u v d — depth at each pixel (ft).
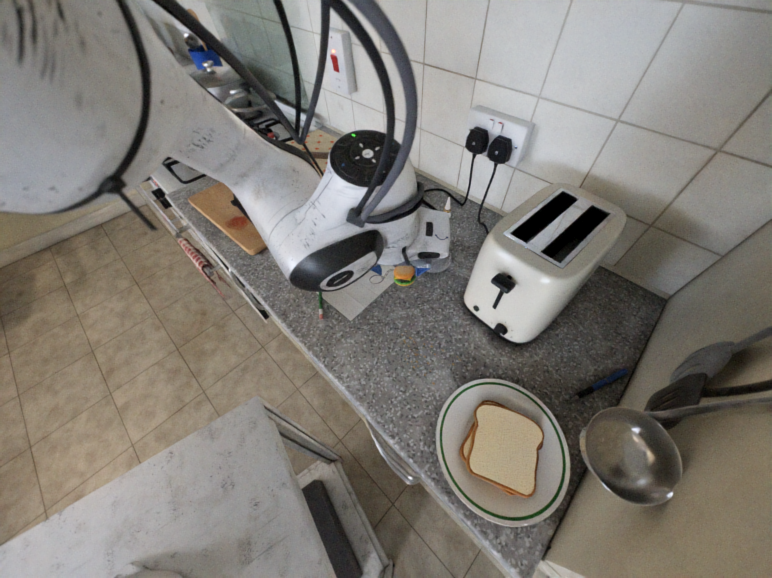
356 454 4.046
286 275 0.963
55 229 6.539
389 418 1.551
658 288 2.014
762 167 1.356
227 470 1.515
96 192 0.376
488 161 2.354
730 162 1.419
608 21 1.425
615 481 0.957
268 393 4.567
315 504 3.053
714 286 1.507
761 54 1.177
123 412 4.416
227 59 0.656
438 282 2.102
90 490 3.820
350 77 2.786
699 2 1.207
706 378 0.906
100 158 0.344
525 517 1.251
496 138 2.009
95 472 3.944
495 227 1.533
